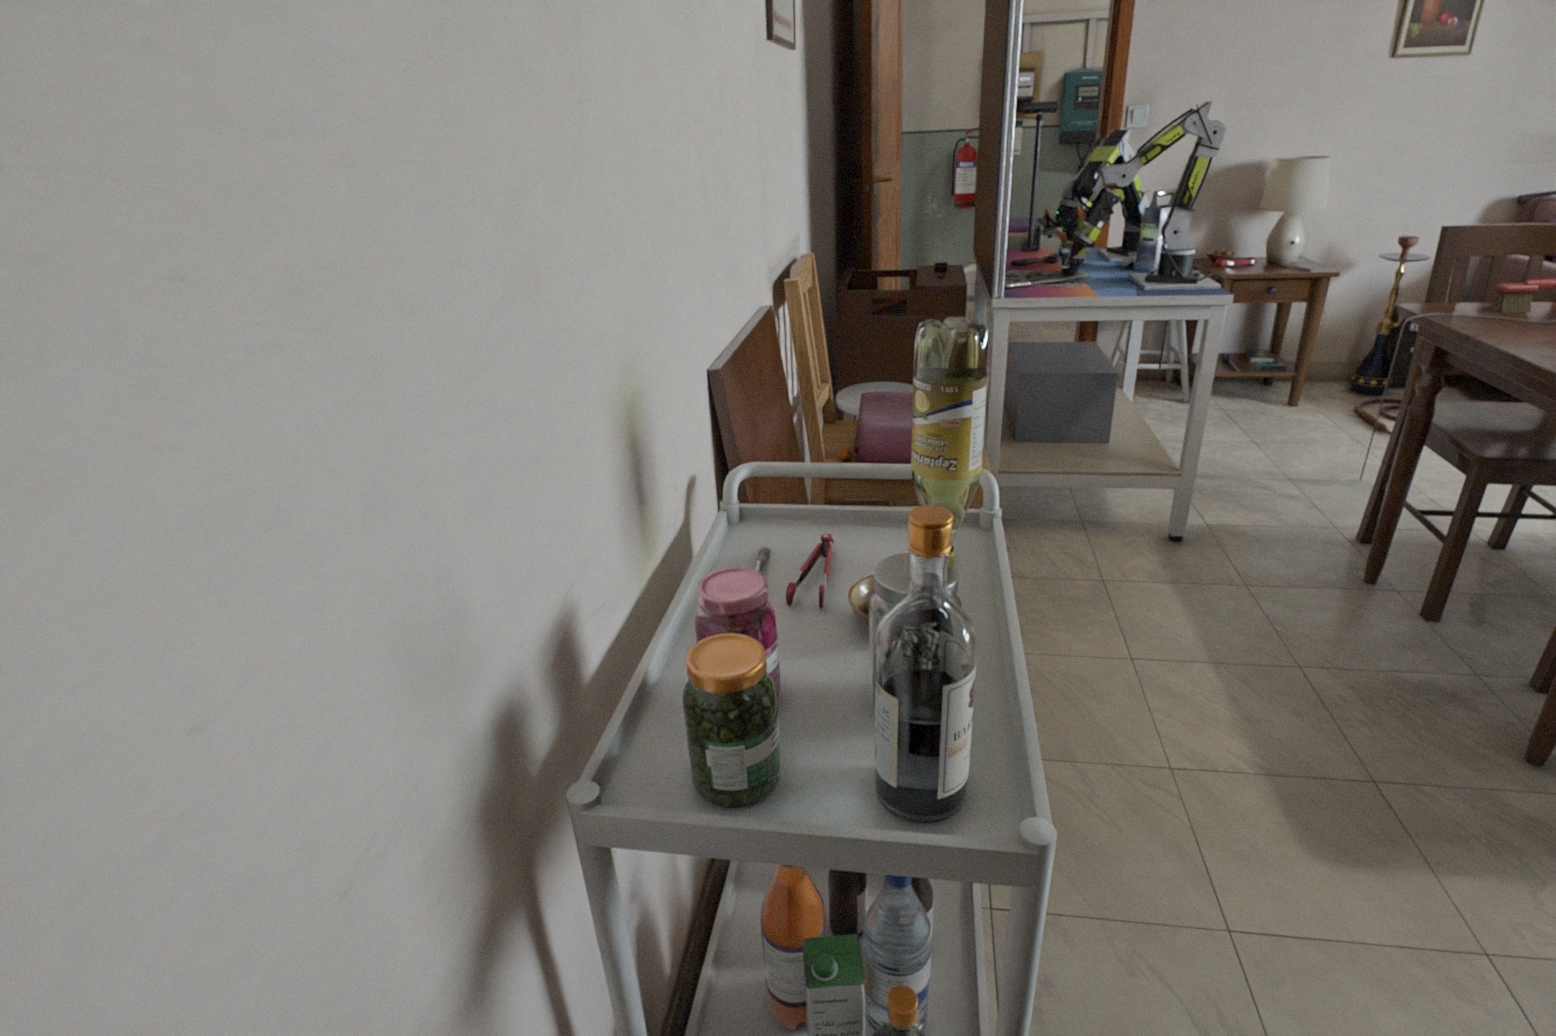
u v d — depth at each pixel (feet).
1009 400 9.876
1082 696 6.530
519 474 2.410
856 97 12.596
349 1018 1.724
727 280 4.873
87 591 1.150
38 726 1.088
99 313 1.155
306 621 1.575
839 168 10.794
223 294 1.363
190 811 1.327
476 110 2.113
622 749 2.694
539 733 2.587
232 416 1.389
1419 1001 4.208
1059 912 4.796
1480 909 4.659
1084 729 6.186
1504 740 5.845
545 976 2.671
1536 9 10.801
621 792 2.524
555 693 2.696
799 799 2.463
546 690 2.629
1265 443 11.010
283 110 1.476
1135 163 7.663
